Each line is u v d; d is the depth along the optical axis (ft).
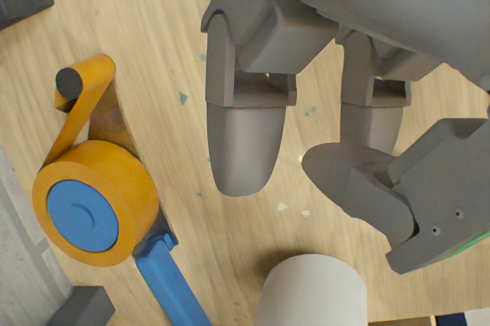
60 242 1.225
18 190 1.422
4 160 1.380
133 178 1.154
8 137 1.335
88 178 1.090
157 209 1.265
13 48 1.184
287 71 0.399
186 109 1.133
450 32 0.194
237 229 1.260
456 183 0.282
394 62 0.452
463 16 0.185
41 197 1.166
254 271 1.314
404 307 1.239
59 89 0.988
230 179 0.435
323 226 1.184
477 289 1.150
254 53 0.362
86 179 1.093
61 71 0.965
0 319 1.242
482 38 0.183
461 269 1.135
